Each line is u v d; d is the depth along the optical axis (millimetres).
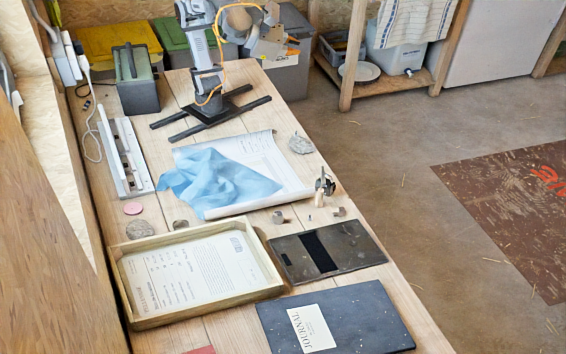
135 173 1749
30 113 1575
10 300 464
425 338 1406
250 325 1426
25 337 474
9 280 481
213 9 1461
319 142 2961
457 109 3163
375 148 2933
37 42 1614
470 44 2999
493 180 2776
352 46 2767
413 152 2914
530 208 2651
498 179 2781
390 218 2603
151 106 1971
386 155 2897
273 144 1896
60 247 819
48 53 1716
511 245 2498
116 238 1616
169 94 2083
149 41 2740
